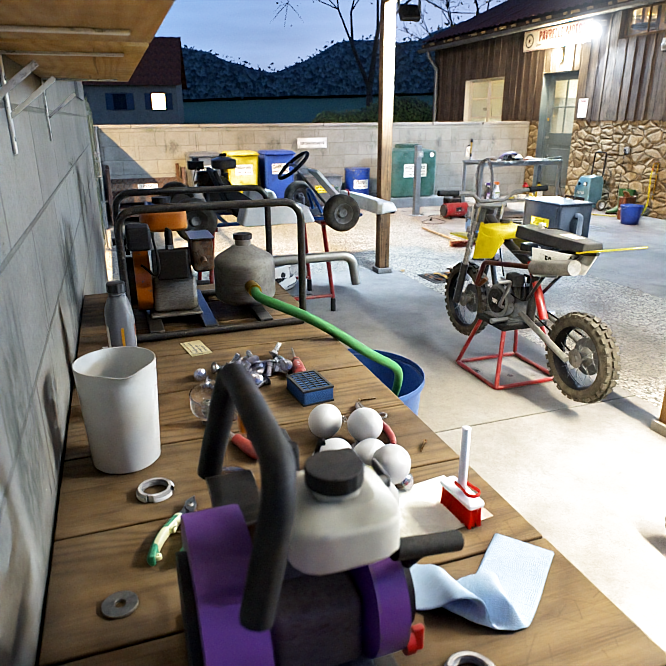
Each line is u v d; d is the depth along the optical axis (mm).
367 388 1374
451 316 3927
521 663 680
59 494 1025
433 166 9856
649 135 8587
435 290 5119
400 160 9618
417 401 2090
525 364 3576
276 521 443
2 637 569
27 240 1017
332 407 1149
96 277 3253
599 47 9239
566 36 9831
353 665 655
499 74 11645
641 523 2174
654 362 3595
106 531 903
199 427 1205
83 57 1051
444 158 10655
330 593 639
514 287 3240
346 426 1205
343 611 627
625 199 8423
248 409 525
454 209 8622
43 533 838
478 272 3374
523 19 10656
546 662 681
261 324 1758
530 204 6697
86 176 3547
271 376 1441
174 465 1074
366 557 530
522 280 3134
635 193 8936
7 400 715
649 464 2542
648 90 8507
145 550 862
